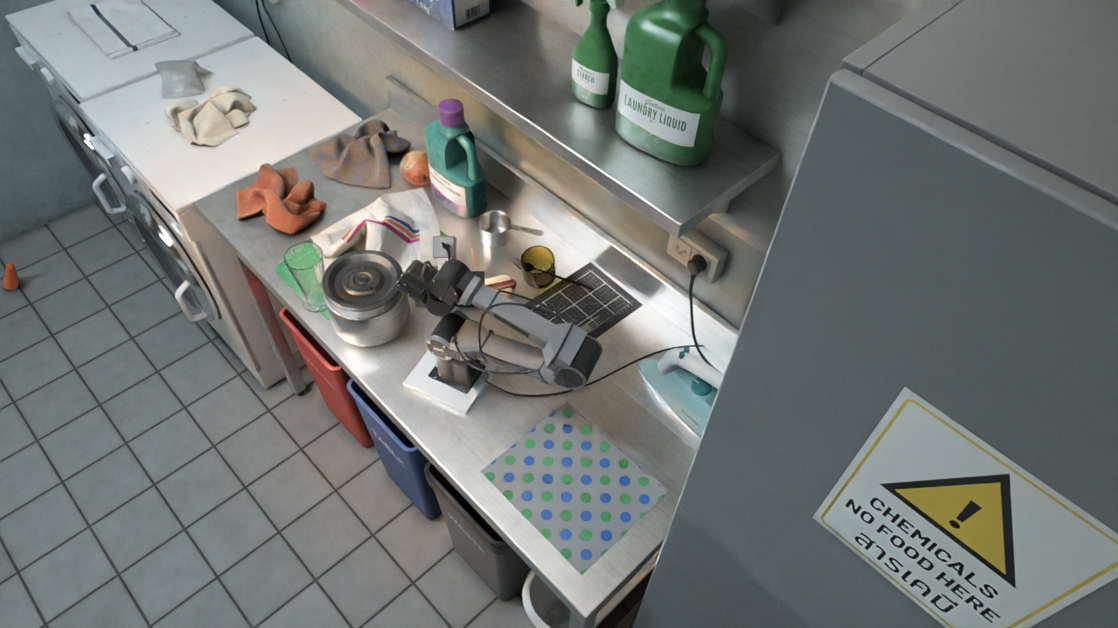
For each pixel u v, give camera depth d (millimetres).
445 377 1529
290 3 2309
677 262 1586
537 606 2014
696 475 964
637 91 1135
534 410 1522
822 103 532
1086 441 522
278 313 2369
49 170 2898
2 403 2480
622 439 1488
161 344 2658
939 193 503
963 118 487
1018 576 638
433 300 1358
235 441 2427
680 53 1057
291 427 2468
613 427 1505
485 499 1395
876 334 611
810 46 1082
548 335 1309
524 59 1365
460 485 1411
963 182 486
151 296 2794
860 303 606
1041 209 458
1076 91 512
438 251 1414
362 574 2172
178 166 1993
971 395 573
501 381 1564
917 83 510
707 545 1050
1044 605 634
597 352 1342
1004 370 540
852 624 879
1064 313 483
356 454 2416
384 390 1538
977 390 567
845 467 733
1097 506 544
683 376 1498
